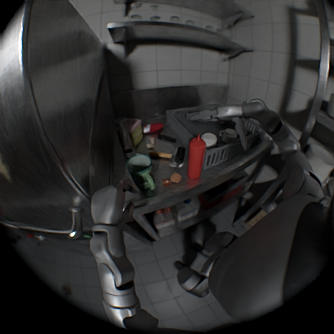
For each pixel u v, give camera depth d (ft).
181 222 2.714
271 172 2.577
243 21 2.067
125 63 2.223
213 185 1.425
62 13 0.248
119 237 0.429
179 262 1.912
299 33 0.929
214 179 1.349
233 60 3.061
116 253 0.335
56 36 0.302
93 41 1.064
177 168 1.607
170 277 1.522
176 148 1.908
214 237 1.288
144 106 2.869
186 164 1.673
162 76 2.733
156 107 3.016
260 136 1.921
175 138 2.186
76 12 0.409
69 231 0.404
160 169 1.588
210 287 0.287
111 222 0.474
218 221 3.037
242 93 3.165
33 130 0.268
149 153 1.790
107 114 1.952
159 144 2.104
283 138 0.768
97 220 0.465
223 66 3.240
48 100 0.362
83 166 0.699
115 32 1.316
